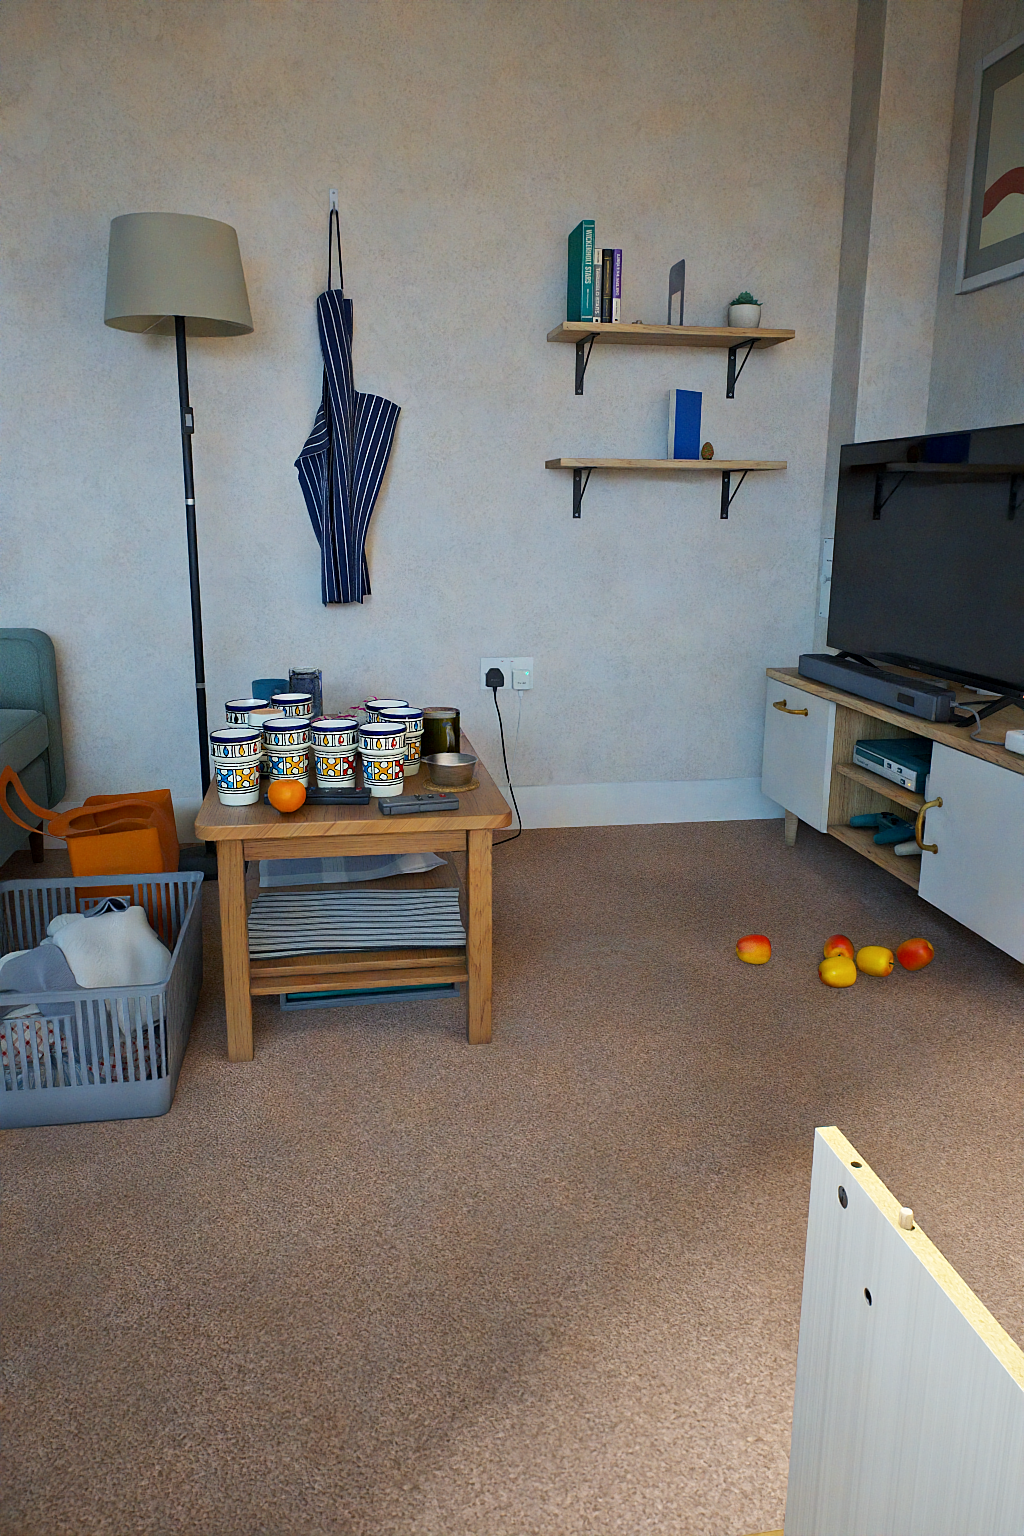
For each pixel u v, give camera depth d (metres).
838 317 2.899
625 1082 1.721
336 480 2.718
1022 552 2.066
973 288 2.591
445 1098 1.671
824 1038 1.868
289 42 2.558
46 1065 1.560
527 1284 1.272
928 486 2.380
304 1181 1.463
